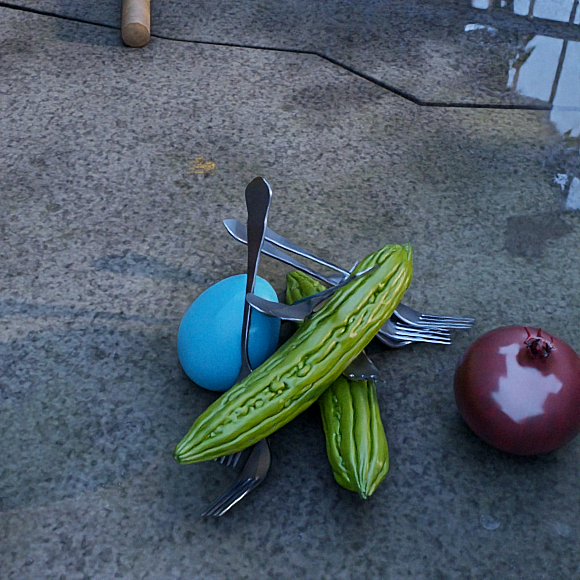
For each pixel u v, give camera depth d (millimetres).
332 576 563
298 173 827
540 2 1061
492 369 599
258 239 609
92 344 680
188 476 606
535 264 760
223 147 848
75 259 740
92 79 914
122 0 995
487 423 597
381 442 584
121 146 843
